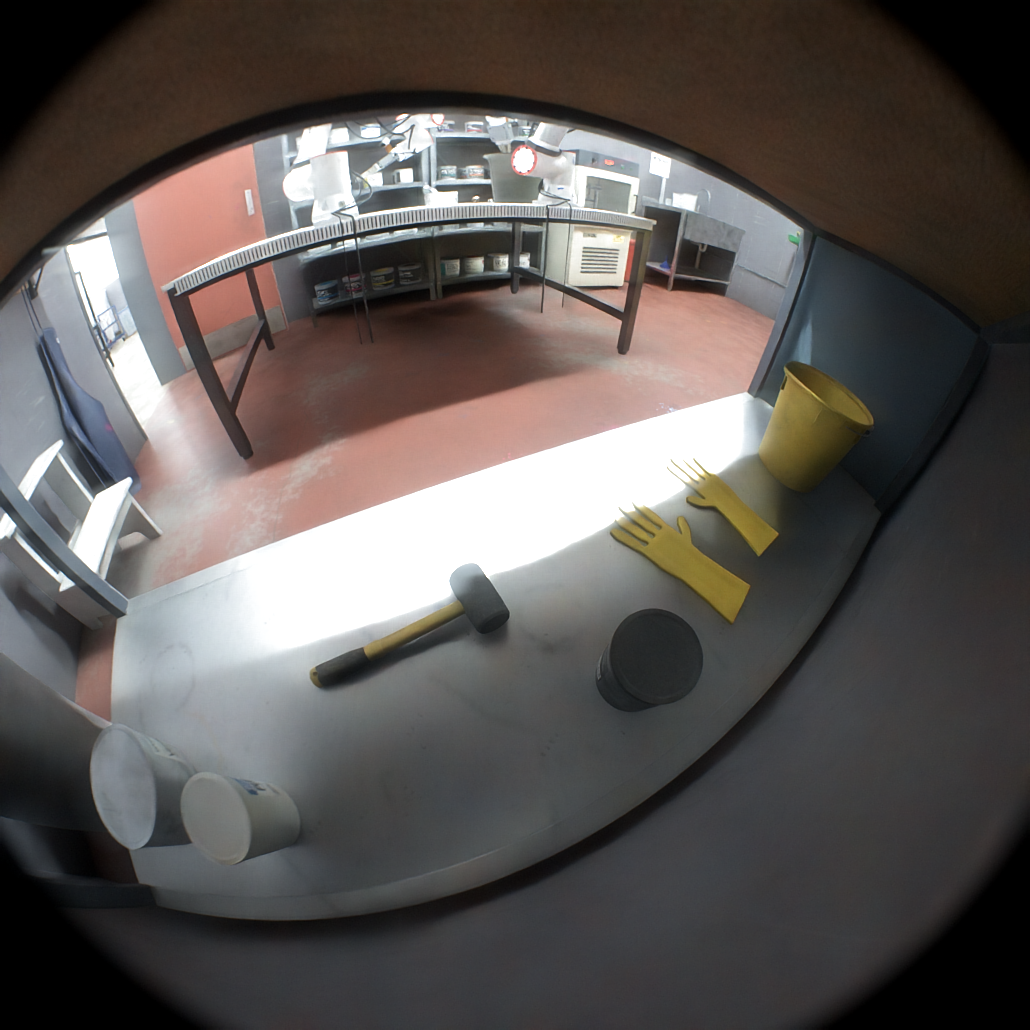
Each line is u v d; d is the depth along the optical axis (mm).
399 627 498
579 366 1548
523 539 619
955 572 161
